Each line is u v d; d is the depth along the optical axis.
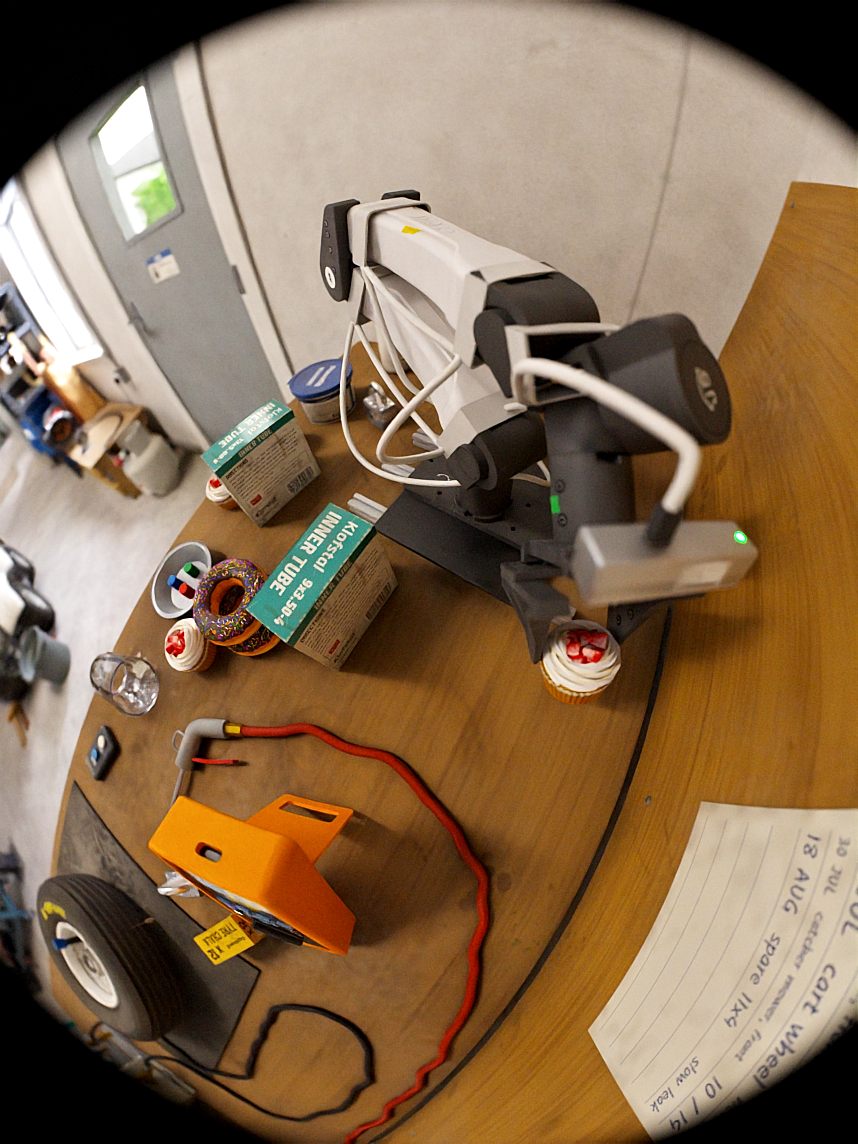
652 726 0.319
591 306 0.169
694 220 0.254
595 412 0.182
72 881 0.147
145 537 1.488
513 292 0.154
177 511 1.551
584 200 0.304
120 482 1.458
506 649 0.372
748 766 0.157
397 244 0.192
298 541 0.289
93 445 1.301
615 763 0.314
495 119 0.212
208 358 0.942
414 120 0.230
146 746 0.311
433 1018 0.179
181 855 0.122
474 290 0.164
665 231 0.294
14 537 1.624
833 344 0.131
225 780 0.304
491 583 0.376
